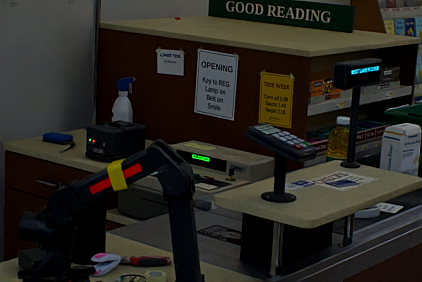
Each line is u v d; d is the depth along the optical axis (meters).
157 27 4.195
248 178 3.613
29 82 4.215
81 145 4.018
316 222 2.387
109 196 3.734
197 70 4.001
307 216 2.394
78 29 4.389
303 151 2.451
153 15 4.768
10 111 4.160
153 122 4.186
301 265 2.625
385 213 3.259
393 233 2.992
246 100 3.873
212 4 4.833
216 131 3.986
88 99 4.516
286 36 4.112
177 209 2.083
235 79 3.891
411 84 4.396
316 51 3.691
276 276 2.531
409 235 3.085
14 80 4.147
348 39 4.125
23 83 4.190
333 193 2.619
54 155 3.828
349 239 2.868
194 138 4.061
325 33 4.323
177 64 4.061
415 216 3.235
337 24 4.422
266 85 3.804
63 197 2.102
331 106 3.867
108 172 2.083
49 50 4.274
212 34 4.036
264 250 2.676
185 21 4.527
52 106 4.346
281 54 3.743
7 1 4.044
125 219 3.639
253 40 3.896
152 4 4.749
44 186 3.892
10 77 4.127
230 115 3.931
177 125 4.107
